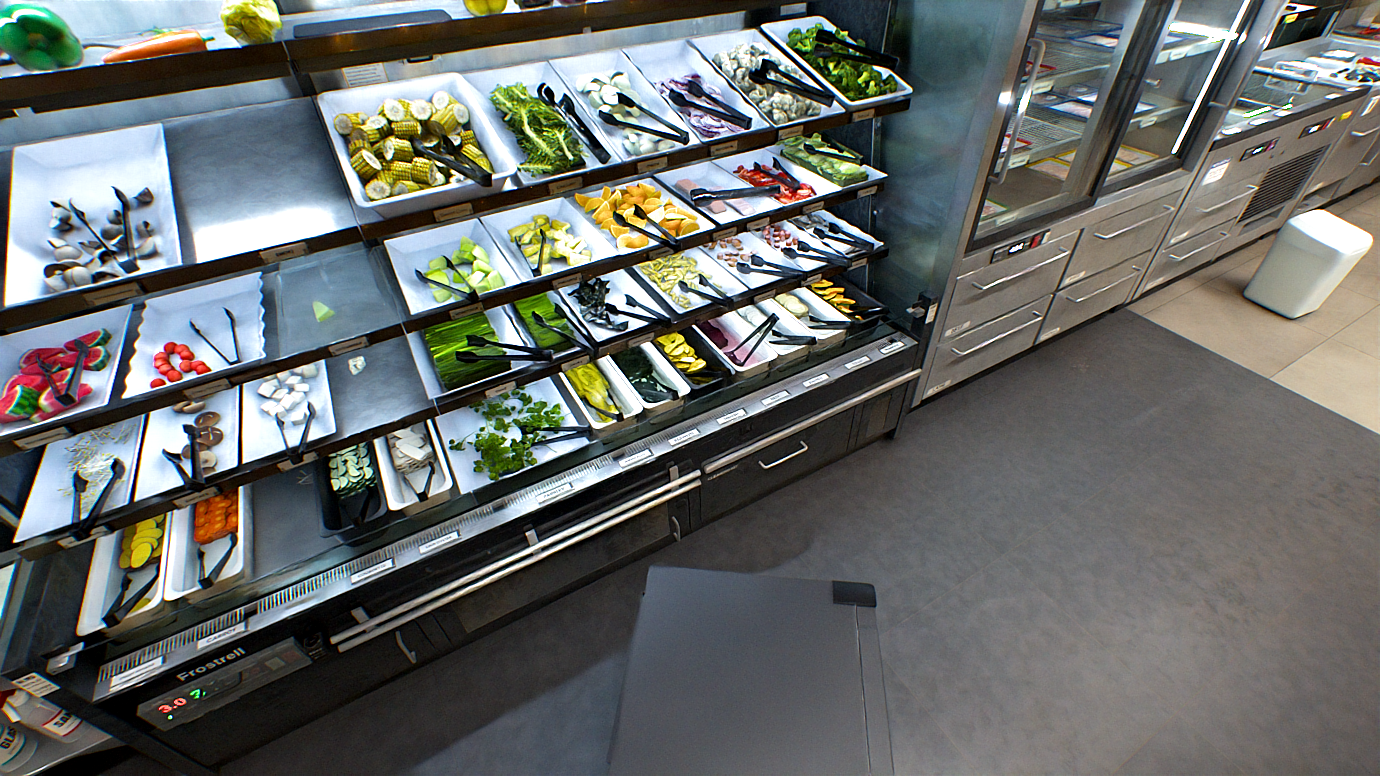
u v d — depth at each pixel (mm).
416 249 1735
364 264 1693
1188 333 2991
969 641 1847
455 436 1854
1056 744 1626
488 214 1875
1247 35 2233
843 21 1925
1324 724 1642
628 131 1522
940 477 2337
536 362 1684
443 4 1473
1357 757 1579
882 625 1893
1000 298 2317
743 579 1339
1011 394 2685
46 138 1291
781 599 1301
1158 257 2872
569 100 1492
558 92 1578
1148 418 2551
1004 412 2600
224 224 1214
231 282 1578
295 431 1492
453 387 1592
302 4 1380
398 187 1240
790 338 2097
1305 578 1974
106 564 1460
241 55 1120
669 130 1559
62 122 1290
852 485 2318
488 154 1381
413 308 1453
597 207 1879
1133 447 2429
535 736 1674
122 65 1048
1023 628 1873
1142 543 2091
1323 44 3837
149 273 1093
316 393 1599
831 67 1745
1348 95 2935
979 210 1942
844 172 1943
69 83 1028
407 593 1562
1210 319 3076
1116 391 2683
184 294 1539
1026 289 2382
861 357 2083
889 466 2386
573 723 1698
